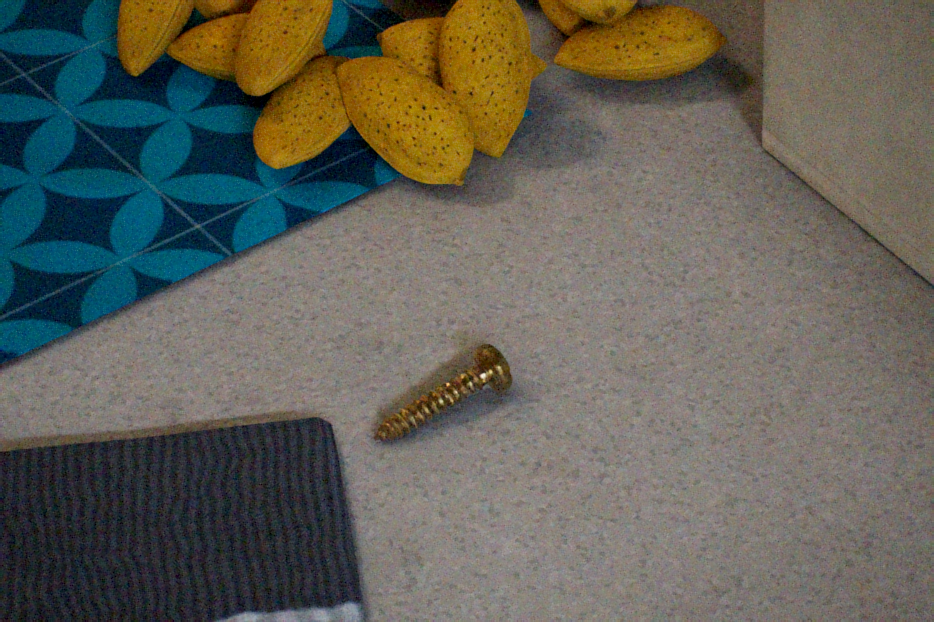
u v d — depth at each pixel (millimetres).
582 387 504
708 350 511
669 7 575
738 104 570
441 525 478
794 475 484
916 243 520
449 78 555
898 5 494
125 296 527
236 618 457
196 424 500
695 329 515
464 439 494
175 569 467
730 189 548
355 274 532
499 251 536
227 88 579
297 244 540
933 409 496
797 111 539
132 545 472
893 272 526
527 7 601
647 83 577
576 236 538
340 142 563
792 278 526
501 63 552
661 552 470
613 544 472
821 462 486
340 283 530
